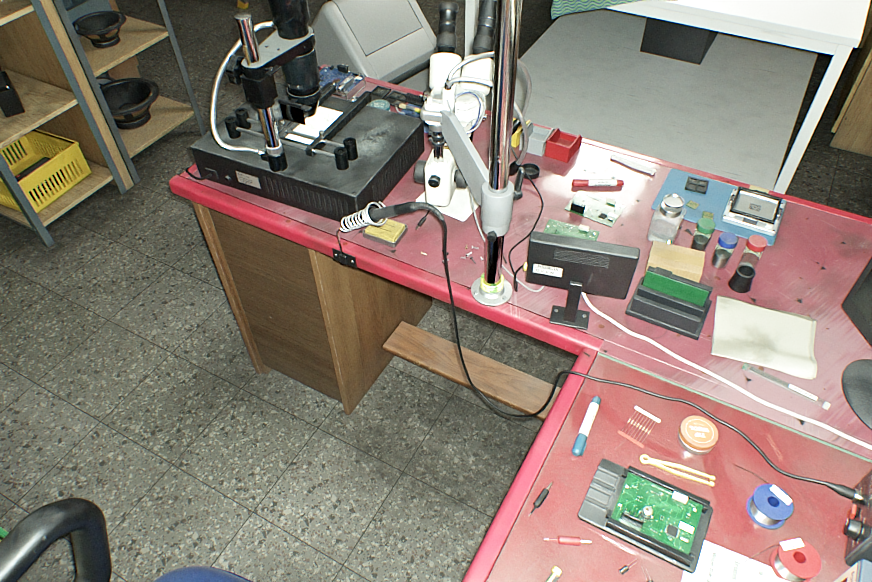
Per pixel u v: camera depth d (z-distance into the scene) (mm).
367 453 1923
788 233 1367
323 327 1719
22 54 2481
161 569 1703
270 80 1245
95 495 1845
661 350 1164
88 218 2664
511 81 928
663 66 2975
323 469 1890
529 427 1974
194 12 3955
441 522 1778
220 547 1740
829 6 2049
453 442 1943
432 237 1375
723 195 1450
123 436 1973
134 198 2748
